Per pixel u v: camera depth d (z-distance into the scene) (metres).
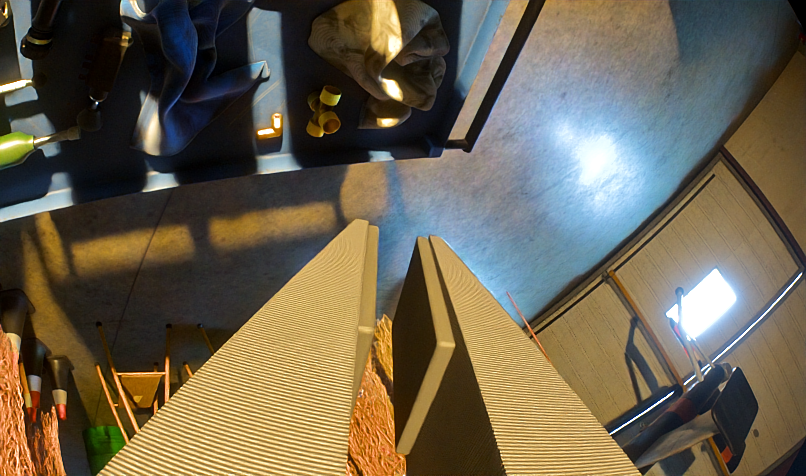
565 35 1.798
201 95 0.412
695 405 1.943
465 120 2.035
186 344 2.555
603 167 3.226
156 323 2.214
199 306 2.284
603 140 2.846
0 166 0.310
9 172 0.357
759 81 3.634
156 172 0.505
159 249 1.776
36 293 1.516
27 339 1.686
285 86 0.504
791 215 3.884
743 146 4.565
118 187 0.469
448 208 2.637
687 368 4.855
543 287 5.319
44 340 1.791
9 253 1.256
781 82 3.955
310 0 0.420
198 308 2.295
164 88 0.382
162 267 1.879
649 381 5.248
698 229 5.085
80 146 0.406
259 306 2.579
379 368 1.930
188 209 1.684
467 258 3.387
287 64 0.479
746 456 3.694
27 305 1.507
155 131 0.424
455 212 2.715
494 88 0.642
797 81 3.699
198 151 0.517
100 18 0.305
